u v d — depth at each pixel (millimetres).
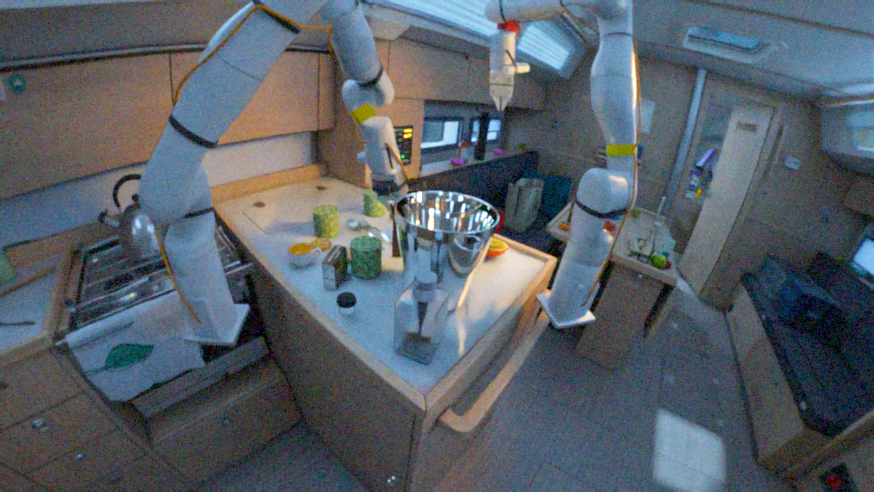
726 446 912
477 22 1186
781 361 950
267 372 983
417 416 426
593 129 2447
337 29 393
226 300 484
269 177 1218
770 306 1300
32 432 316
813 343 939
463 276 577
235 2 596
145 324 525
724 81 1543
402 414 457
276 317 777
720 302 1991
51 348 356
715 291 2012
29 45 335
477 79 1666
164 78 693
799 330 1062
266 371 986
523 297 664
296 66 1047
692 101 1720
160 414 709
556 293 617
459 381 471
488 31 1285
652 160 2170
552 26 1582
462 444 902
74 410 401
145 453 572
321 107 1214
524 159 2572
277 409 1000
